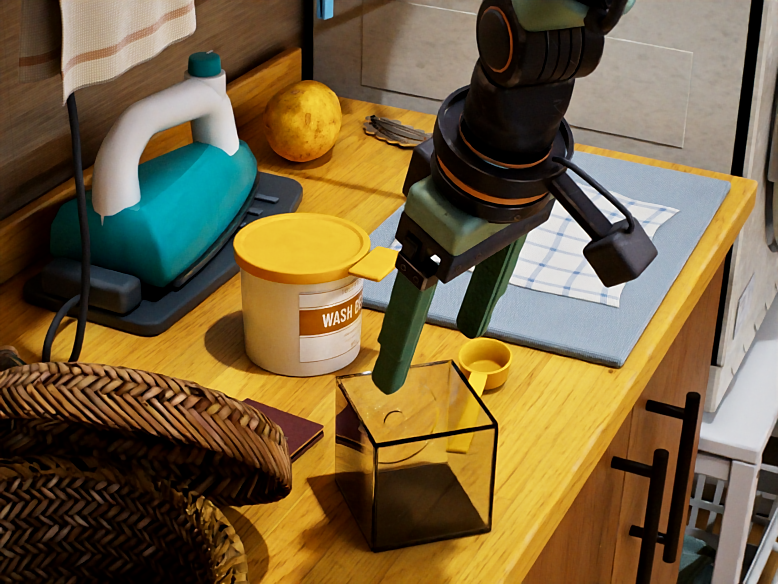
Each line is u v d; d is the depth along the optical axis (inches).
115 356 42.59
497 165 30.46
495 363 42.20
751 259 61.16
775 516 81.93
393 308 31.66
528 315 44.62
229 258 47.15
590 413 40.58
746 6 53.95
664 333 44.84
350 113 59.67
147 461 36.42
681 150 57.45
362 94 62.62
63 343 43.15
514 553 35.10
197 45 55.54
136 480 31.55
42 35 31.76
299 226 42.75
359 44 61.70
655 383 49.43
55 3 32.33
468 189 29.01
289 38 62.07
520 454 38.77
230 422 30.83
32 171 47.91
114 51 32.96
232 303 45.56
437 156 29.53
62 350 42.80
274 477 32.06
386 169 54.82
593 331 43.86
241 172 49.46
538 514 36.47
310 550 35.00
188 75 47.36
